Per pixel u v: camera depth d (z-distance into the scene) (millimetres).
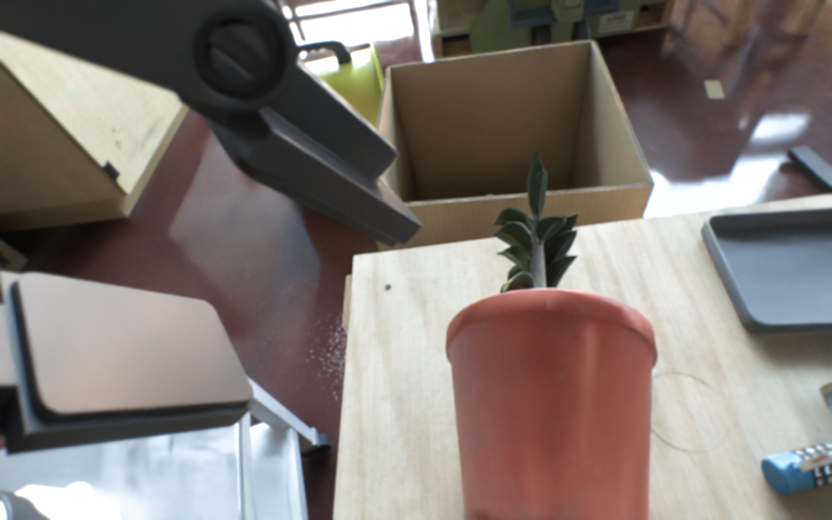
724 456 328
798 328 364
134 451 592
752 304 394
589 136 772
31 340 65
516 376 250
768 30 1713
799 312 383
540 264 353
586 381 241
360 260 501
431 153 916
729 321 392
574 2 1473
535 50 735
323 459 955
